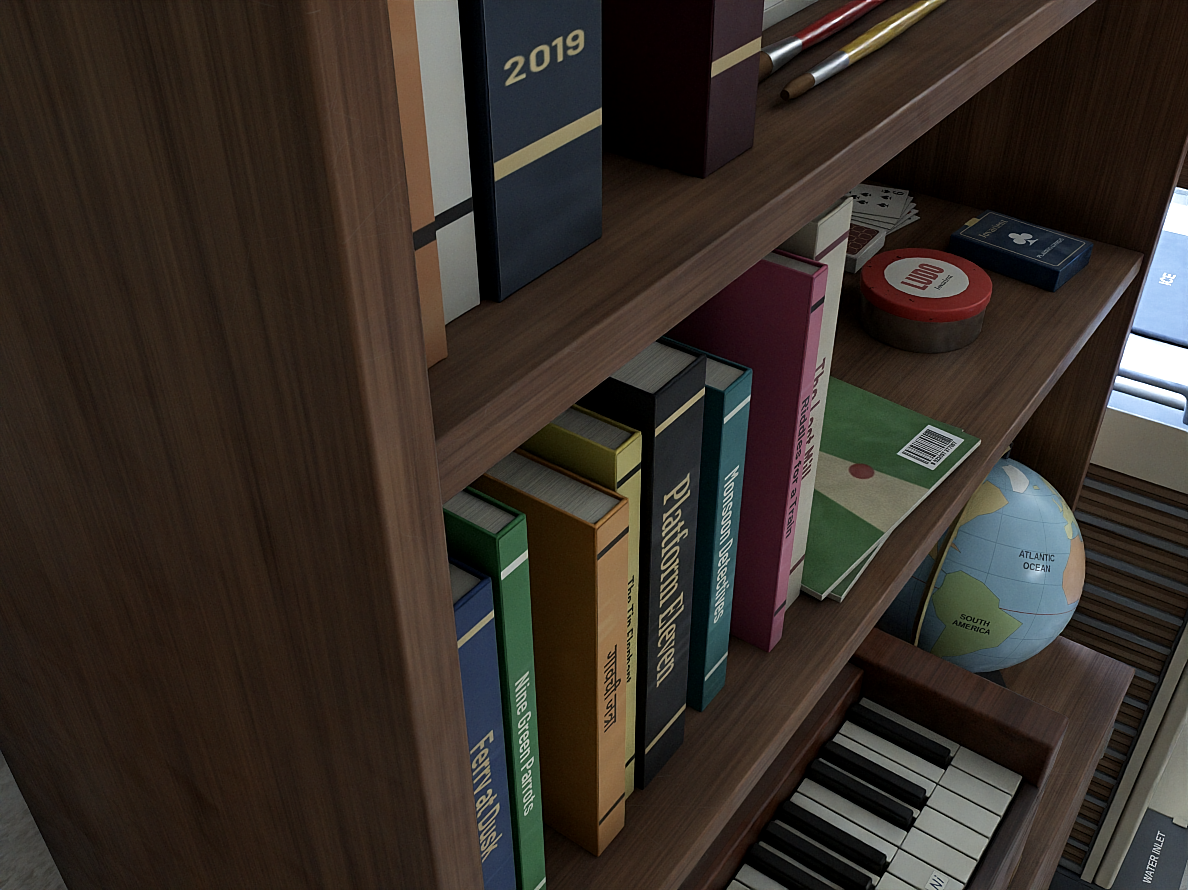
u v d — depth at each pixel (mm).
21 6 225
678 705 538
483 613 361
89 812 511
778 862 810
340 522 250
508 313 298
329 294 211
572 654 446
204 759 382
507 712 398
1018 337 853
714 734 567
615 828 517
